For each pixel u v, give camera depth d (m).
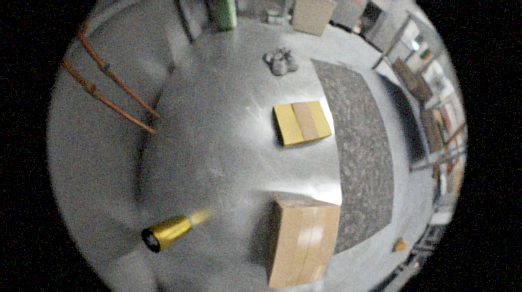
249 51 0.424
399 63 0.401
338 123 0.502
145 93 0.290
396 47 0.708
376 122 0.517
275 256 0.141
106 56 0.082
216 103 0.335
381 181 0.401
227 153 0.289
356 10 0.605
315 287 0.143
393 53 0.869
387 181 0.397
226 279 0.170
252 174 0.274
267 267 0.163
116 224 0.115
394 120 0.542
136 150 0.270
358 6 0.518
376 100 0.587
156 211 0.228
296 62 0.382
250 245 0.216
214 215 0.240
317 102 0.308
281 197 0.257
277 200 0.238
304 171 0.276
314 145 0.297
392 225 0.293
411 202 0.309
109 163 0.154
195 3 0.355
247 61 0.399
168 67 0.385
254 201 0.254
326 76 0.607
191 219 0.232
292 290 0.148
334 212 0.164
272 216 0.239
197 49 0.448
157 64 0.312
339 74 0.628
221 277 0.172
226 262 0.194
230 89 0.352
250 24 0.550
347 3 0.570
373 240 0.290
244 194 0.259
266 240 0.221
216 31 0.520
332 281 0.228
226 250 0.208
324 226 0.156
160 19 0.209
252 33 0.493
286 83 0.363
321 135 0.276
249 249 0.212
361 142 0.473
